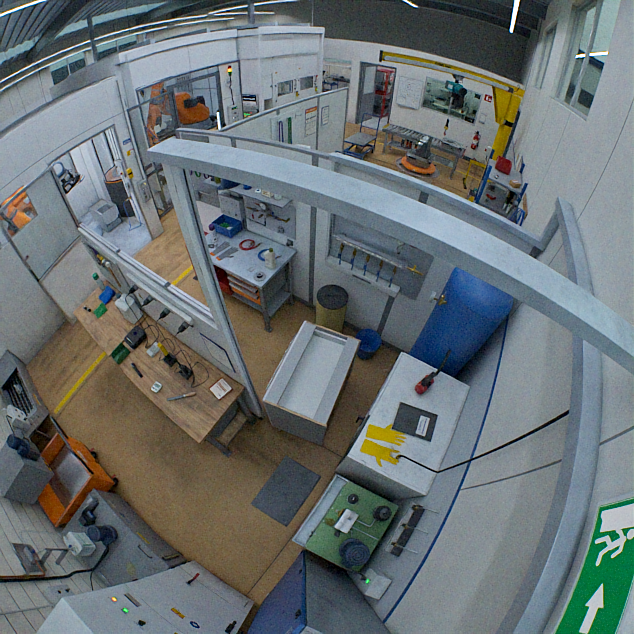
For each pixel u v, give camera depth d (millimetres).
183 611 1023
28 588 623
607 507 296
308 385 2373
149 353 2269
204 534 2139
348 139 6097
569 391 753
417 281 2485
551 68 2024
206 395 2119
